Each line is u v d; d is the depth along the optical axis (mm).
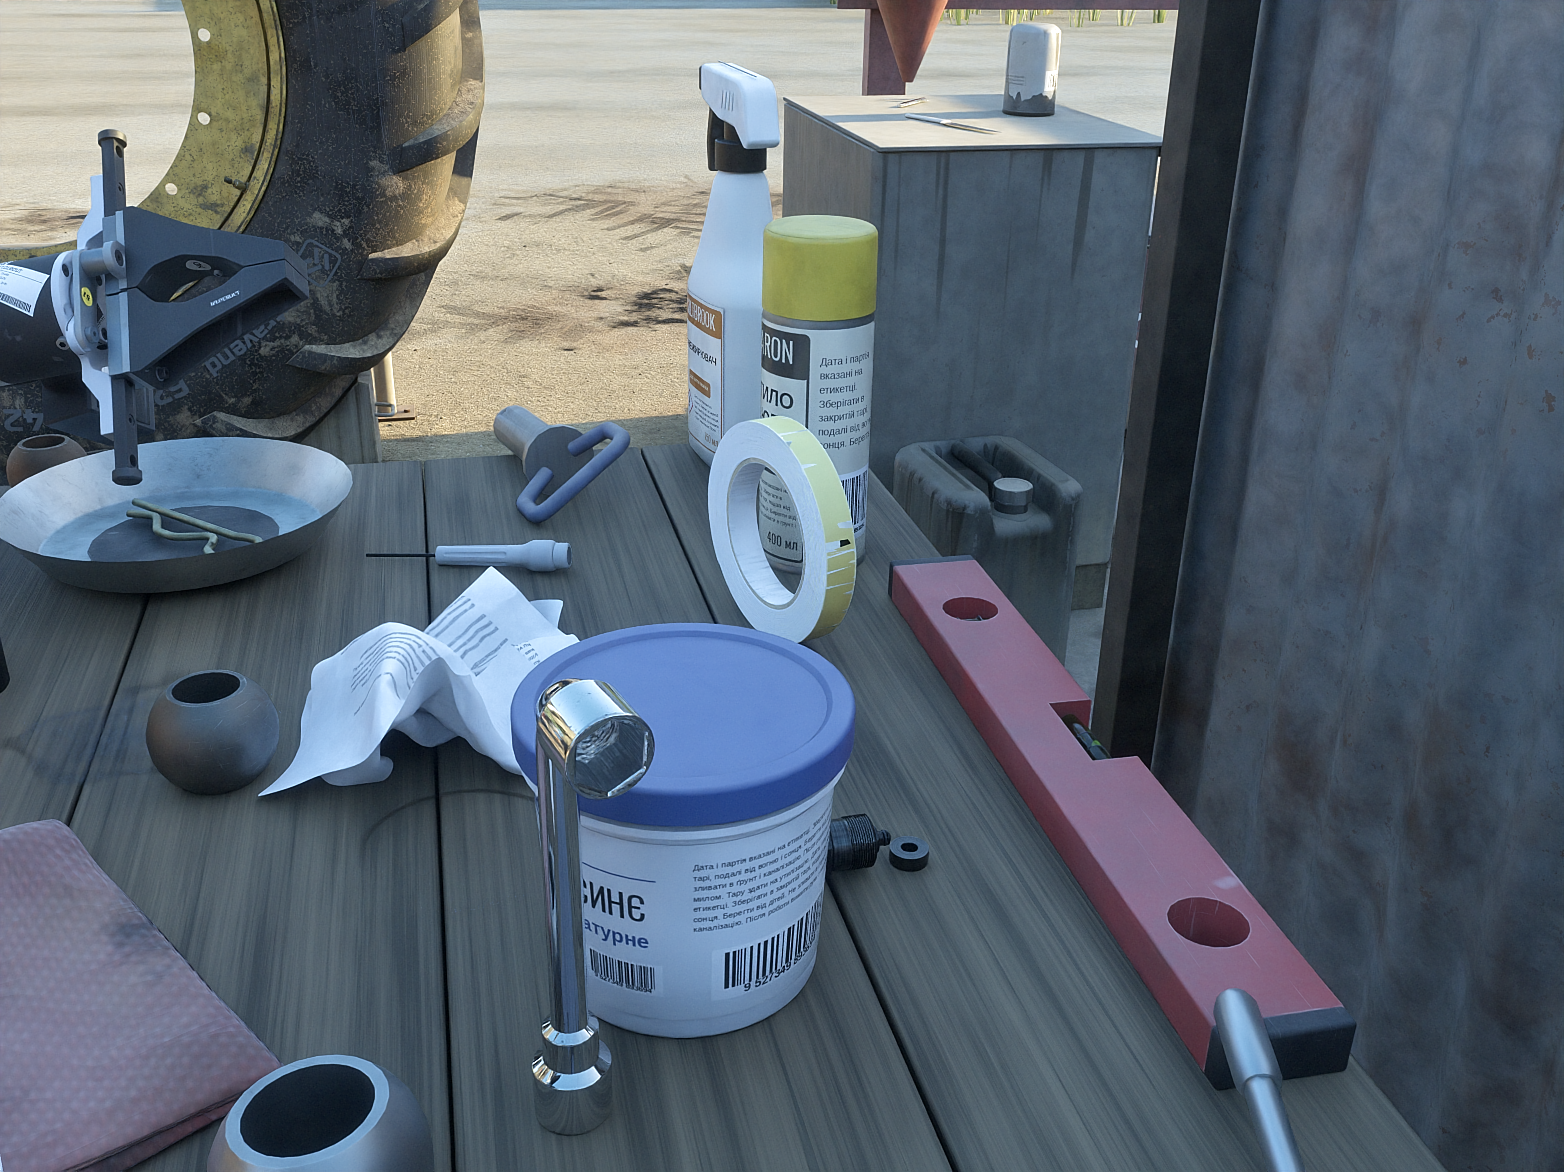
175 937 562
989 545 2297
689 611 827
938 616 776
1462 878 1123
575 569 876
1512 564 1030
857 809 649
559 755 382
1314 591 1263
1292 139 1266
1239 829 1447
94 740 693
